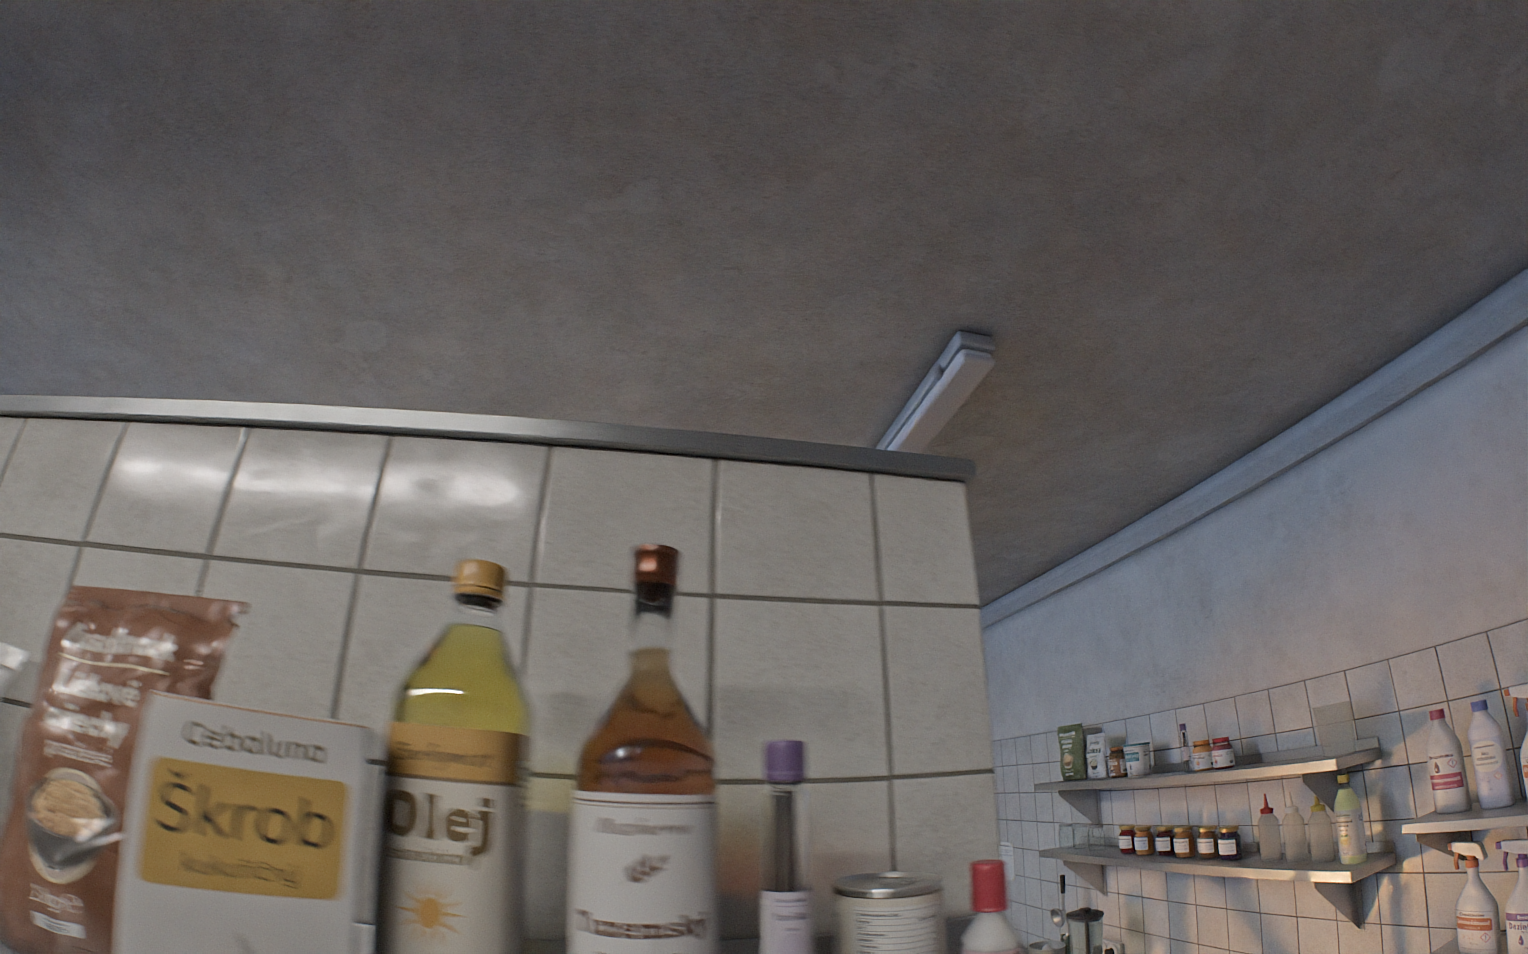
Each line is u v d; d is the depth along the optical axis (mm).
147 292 1092
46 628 372
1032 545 2757
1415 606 1302
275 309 1219
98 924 219
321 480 484
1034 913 2840
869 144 958
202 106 738
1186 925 1914
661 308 1336
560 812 436
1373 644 1420
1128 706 2446
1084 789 2543
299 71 731
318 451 492
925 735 518
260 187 914
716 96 872
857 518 582
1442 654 1206
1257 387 1563
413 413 515
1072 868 2397
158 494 441
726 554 541
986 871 347
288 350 1360
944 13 739
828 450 590
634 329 1398
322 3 644
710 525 548
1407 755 1262
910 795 496
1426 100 704
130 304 1114
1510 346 1042
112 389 1404
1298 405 1634
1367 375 1461
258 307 1204
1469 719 1106
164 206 897
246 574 440
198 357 1335
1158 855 1979
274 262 1089
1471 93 663
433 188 987
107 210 866
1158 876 2107
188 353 1314
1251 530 1908
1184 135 880
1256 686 1824
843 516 579
